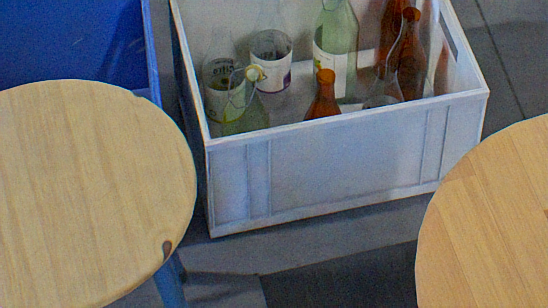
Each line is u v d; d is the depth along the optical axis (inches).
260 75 73.27
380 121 73.60
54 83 60.10
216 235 76.44
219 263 75.74
